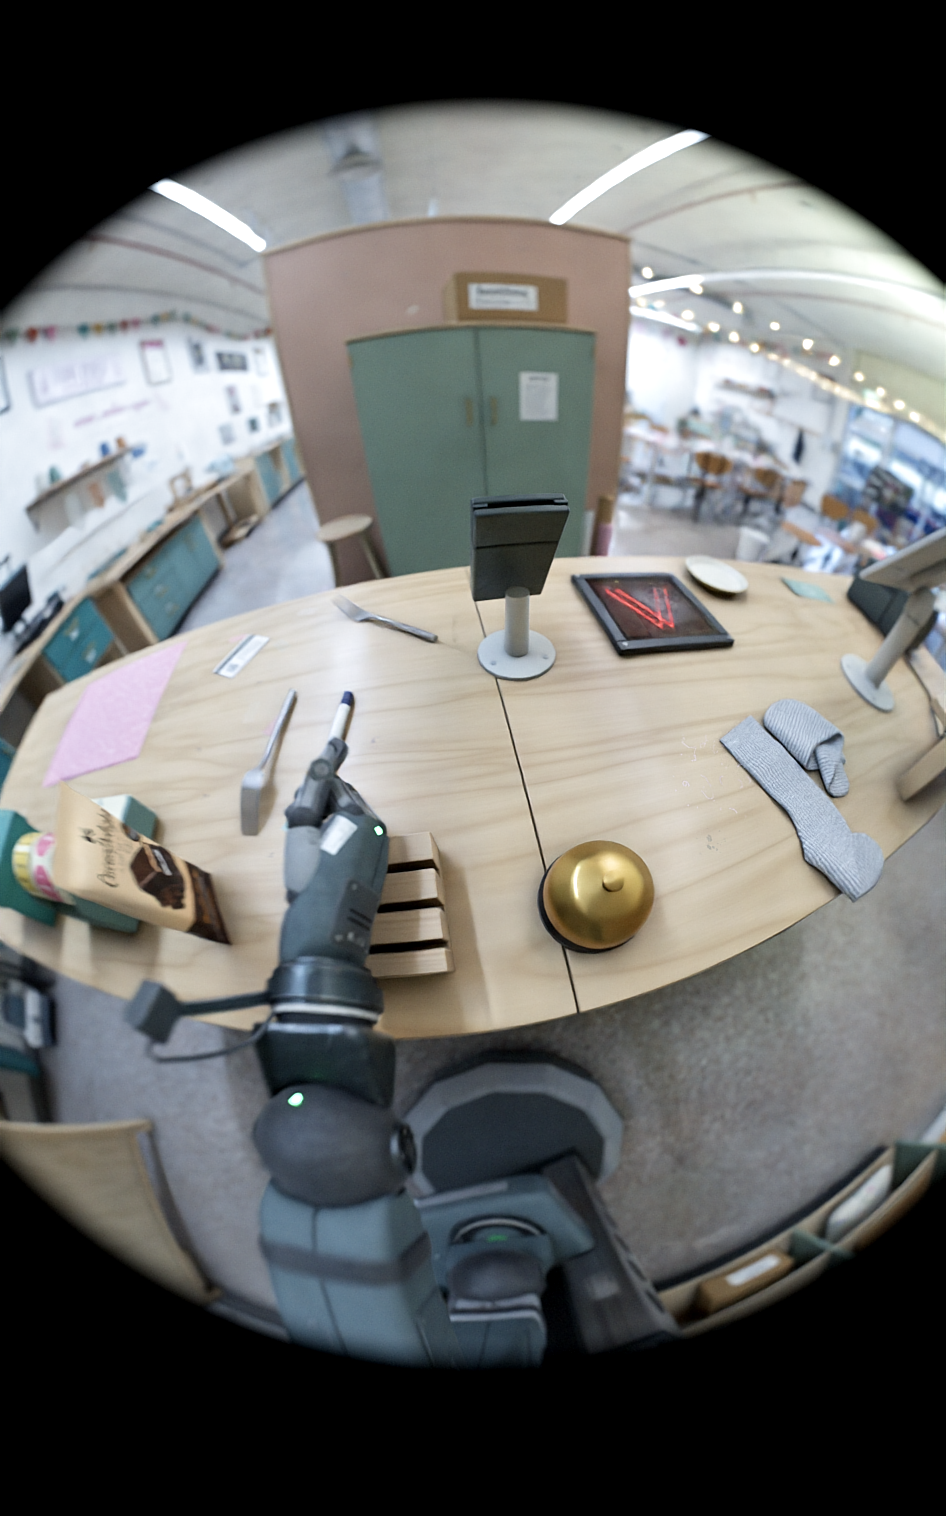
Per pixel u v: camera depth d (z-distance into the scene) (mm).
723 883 253
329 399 1120
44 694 1104
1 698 683
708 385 5180
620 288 735
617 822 295
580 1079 619
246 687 419
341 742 236
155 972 207
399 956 205
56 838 108
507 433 1103
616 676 396
